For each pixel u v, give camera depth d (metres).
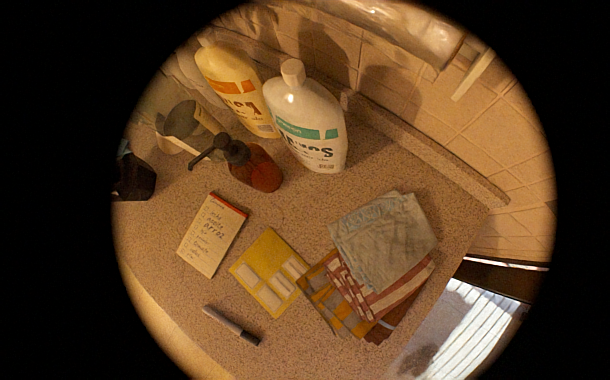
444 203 0.385
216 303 0.367
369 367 0.344
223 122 0.422
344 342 0.352
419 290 0.349
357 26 0.242
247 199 0.395
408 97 0.308
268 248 0.379
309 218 0.387
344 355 0.349
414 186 0.391
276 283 0.368
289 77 0.176
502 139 0.251
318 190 0.394
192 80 0.335
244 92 0.264
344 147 0.279
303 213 0.388
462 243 0.373
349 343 0.352
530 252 0.430
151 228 0.391
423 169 0.396
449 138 0.326
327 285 0.358
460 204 0.384
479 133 0.273
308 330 0.357
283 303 0.363
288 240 0.382
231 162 0.263
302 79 0.184
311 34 0.305
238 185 0.400
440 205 0.385
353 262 0.350
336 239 0.372
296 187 0.396
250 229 0.386
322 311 0.355
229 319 0.362
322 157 0.305
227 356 0.351
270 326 0.359
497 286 0.569
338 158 0.312
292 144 0.296
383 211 0.377
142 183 0.360
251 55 0.437
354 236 0.365
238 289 0.370
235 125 0.419
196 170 0.407
